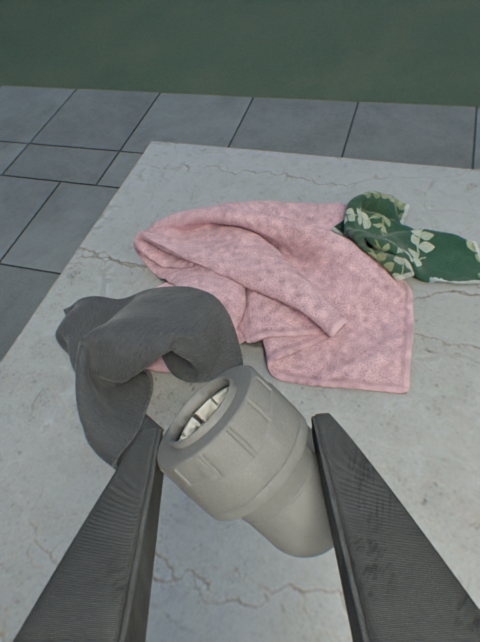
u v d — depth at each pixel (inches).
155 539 5.11
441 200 22.99
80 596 4.15
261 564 14.88
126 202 25.87
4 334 61.01
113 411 17.67
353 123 77.50
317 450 5.56
